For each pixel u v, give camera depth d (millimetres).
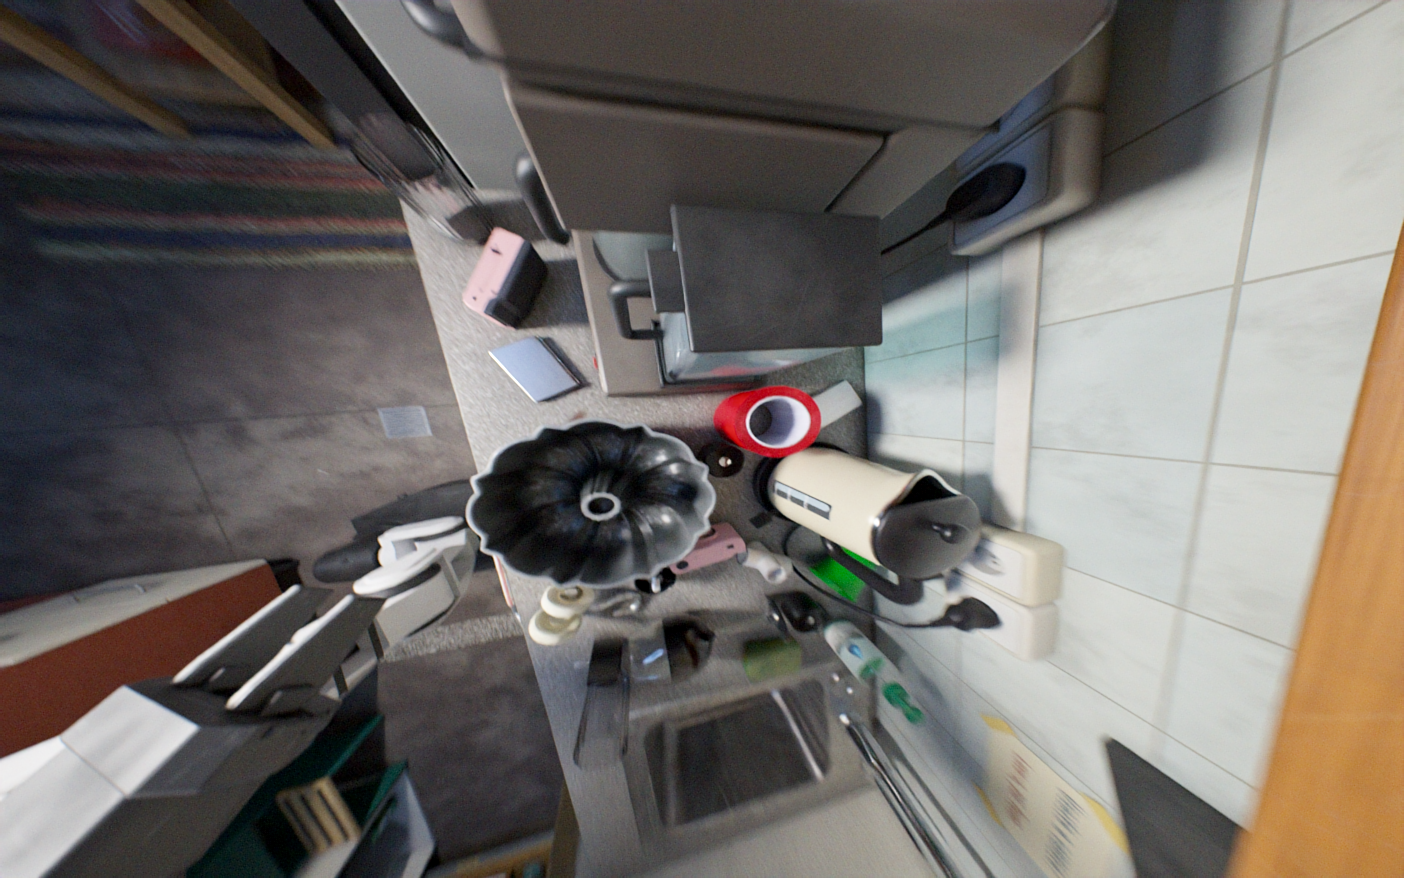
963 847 436
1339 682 77
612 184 140
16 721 590
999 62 100
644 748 487
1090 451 243
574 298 367
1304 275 156
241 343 973
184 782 117
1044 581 268
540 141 115
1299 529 168
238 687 168
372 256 1006
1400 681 70
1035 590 268
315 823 1013
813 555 500
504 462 305
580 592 393
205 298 940
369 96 244
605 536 405
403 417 1098
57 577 962
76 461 932
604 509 332
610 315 333
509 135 286
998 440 299
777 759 618
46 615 747
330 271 994
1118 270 214
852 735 540
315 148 938
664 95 103
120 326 909
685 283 146
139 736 128
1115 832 266
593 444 387
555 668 433
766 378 384
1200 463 195
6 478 905
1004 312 277
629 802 495
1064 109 205
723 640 487
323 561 826
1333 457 157
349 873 1141
